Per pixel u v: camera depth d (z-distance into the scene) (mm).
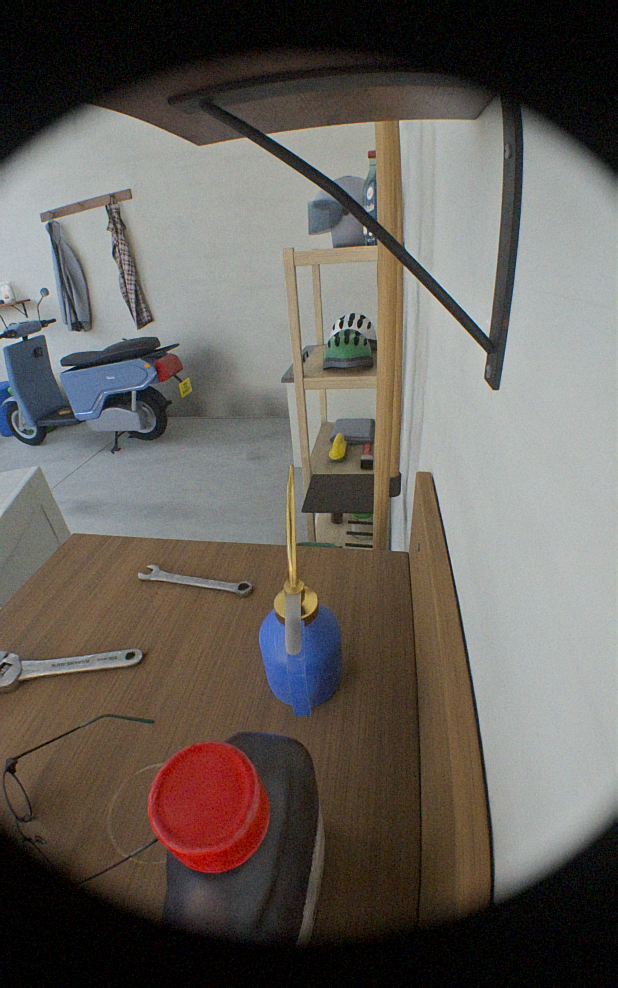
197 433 3287
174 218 2753
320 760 328
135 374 2698
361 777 312
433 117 220
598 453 112
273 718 364
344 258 1083
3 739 348
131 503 2399
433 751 261
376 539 755
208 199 2650
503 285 190
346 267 2764
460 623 296
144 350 2655
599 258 104
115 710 378
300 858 153
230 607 488
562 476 136
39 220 2870
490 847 171
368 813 288
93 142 2495
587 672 110
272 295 2958
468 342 292
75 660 421
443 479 398
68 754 338
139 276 3029
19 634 468
